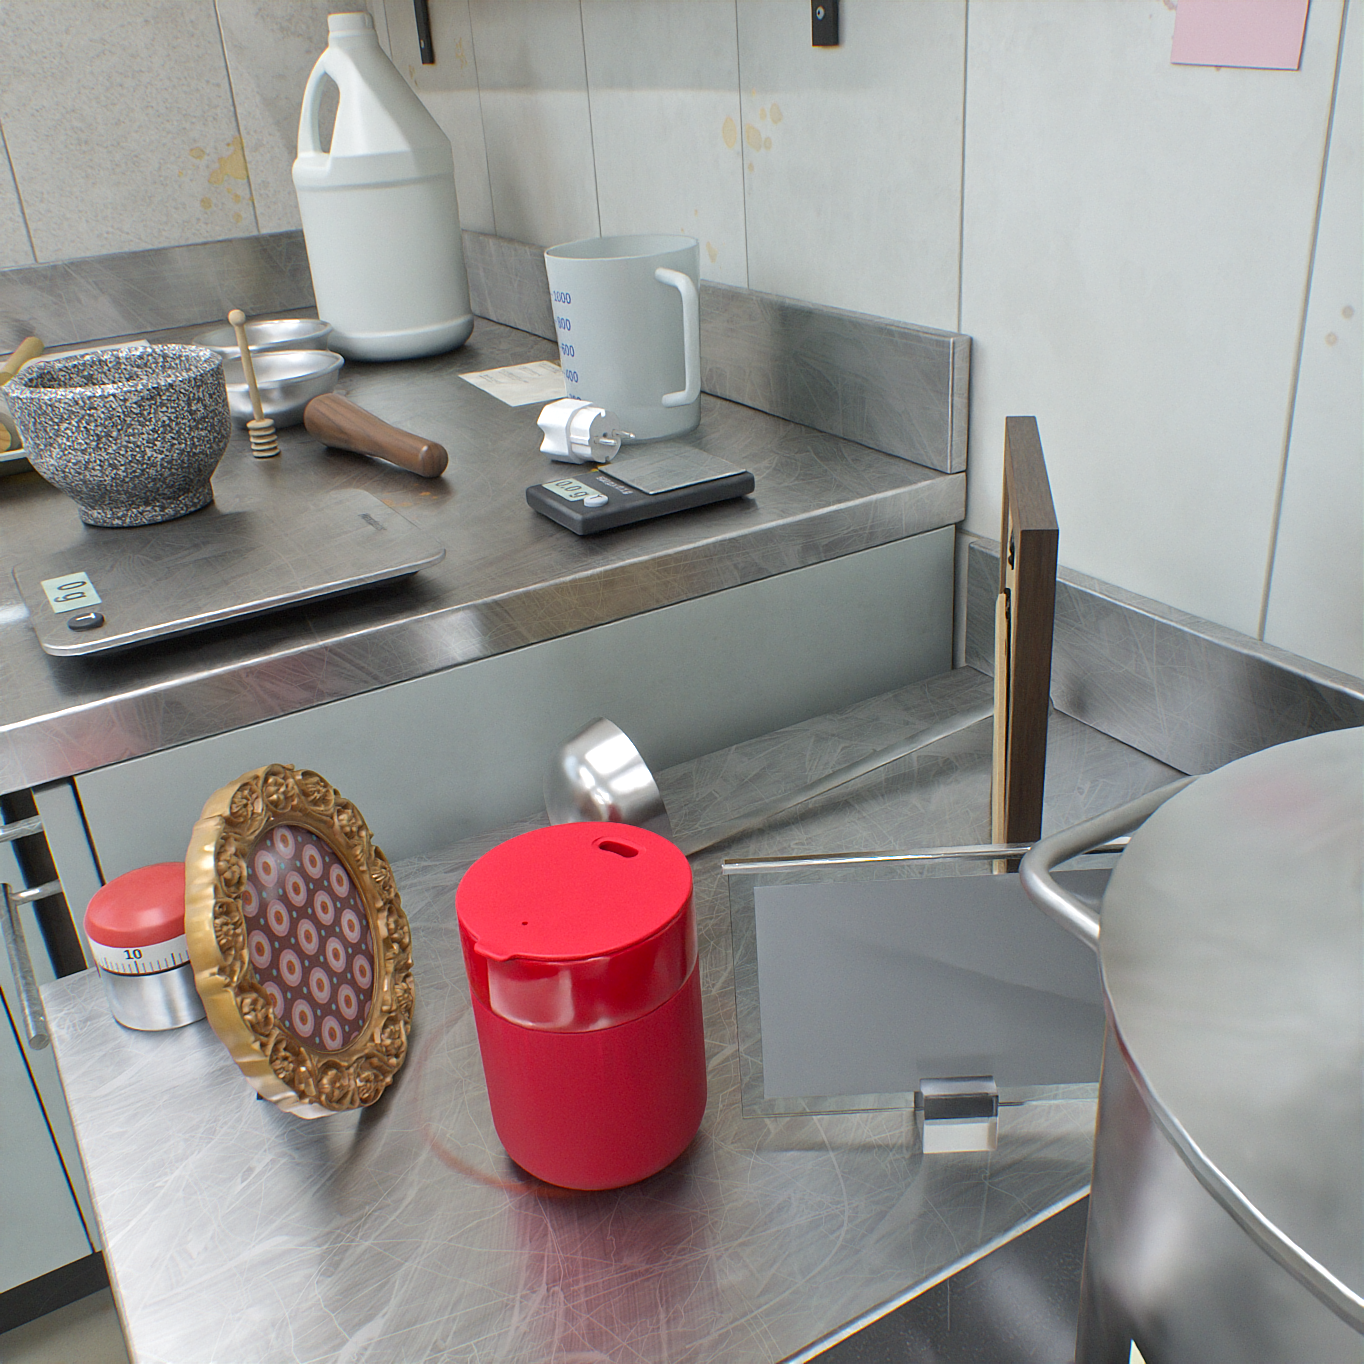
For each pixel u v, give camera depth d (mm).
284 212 1628
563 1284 493
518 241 1404
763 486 902
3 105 1447
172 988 627
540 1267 501
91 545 827
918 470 911
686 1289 488
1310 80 625
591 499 839
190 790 704
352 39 1244
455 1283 497
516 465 985
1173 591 781
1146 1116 248
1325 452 671
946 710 877
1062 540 848
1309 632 708
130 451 871
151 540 828
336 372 1136
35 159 1479
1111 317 764
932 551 912
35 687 685
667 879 507
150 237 1564
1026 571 543
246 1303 495
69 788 675
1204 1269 233
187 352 952
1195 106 680
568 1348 469
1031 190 790
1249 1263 220
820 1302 479
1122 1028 250
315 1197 539
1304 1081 230
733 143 1037
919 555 907
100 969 630
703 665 846
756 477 921
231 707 699
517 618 767
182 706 686
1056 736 836
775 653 873
